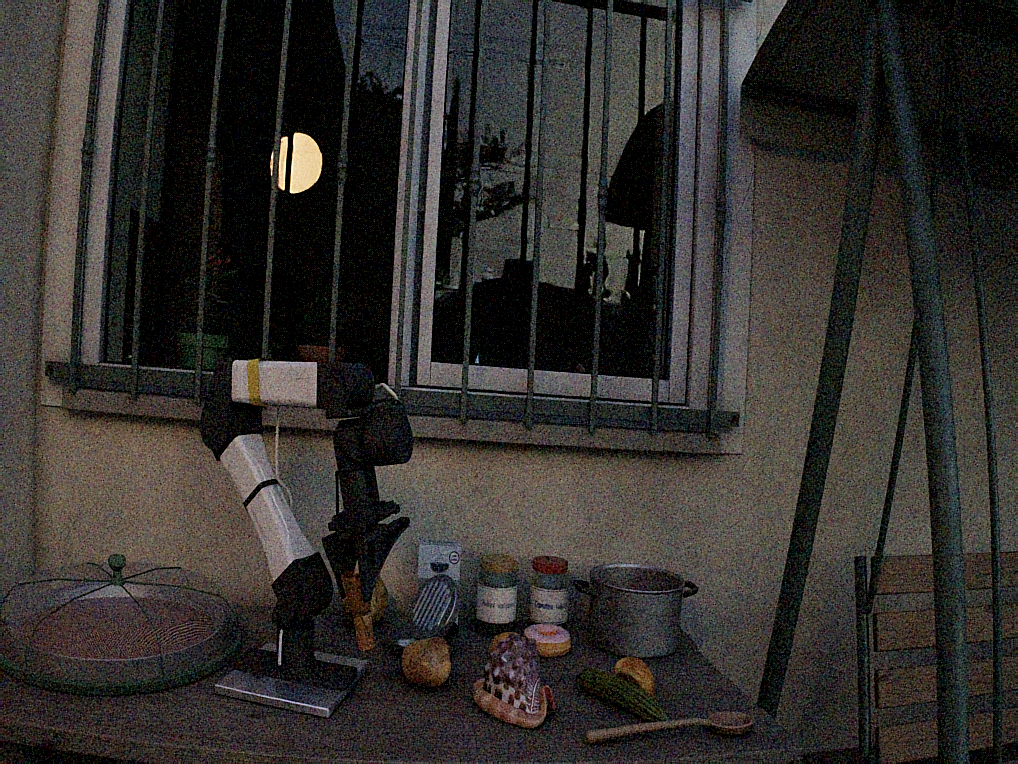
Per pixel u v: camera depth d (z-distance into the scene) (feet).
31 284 4.503
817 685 5.532
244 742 3.083
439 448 5.073
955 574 2.960
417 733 3.372
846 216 3.904
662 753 3.332
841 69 4.986
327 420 4.831
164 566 4.477
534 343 4.979
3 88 3.927
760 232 5.397
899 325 5.590
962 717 2.833
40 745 2.868
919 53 4.783
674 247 5.392
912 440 5.625
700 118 5.336
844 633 5.560
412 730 3.396
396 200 5.089
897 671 4.205
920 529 5.652
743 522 5.409
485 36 4.901
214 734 3.107
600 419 5.235
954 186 5.661
